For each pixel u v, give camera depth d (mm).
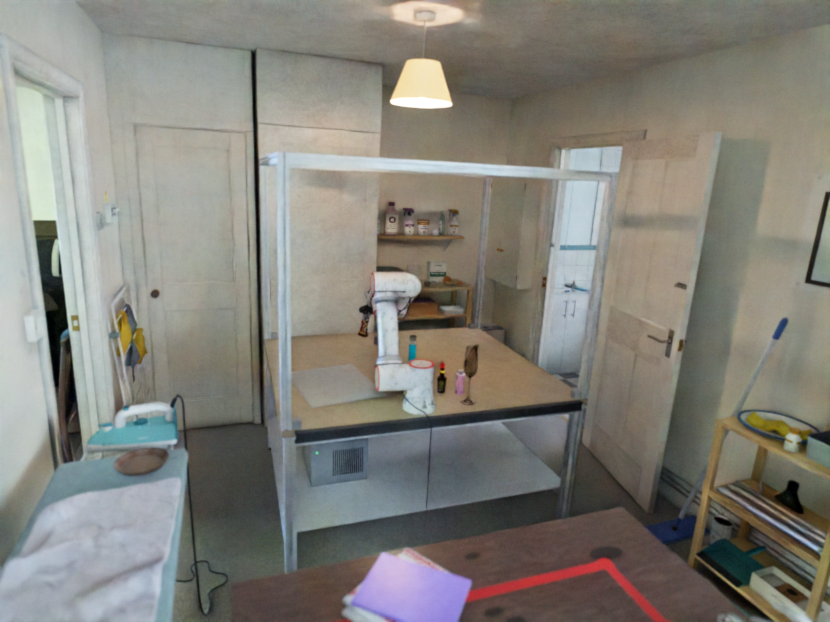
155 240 3217
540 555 1359
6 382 1455
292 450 2127
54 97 2239
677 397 2964
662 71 2974
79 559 1178
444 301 4746
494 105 4454
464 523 2745
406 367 2270
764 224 2451
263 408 3738
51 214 5552
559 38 2570
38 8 1853
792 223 2330
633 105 3191
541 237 4129
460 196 4550
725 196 2634
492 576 1278
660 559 1366
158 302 3309
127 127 3010
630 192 3100
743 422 2234
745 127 2520
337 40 2814
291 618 1130
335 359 2920
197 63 3065
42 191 5476
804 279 2292
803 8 2002
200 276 3367
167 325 3368
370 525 2693
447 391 2552
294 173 3308
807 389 2298
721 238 2664
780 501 2321
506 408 2399
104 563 1173
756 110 2466
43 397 1742
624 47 2676
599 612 1186
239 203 3331
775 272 2411
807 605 1982
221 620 2083
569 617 1168
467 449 3034
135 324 3053
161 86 3031
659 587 1269
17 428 1518
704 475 2535
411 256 4529
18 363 1545
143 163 3094
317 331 3614
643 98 3114
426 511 2829
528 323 4390
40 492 1679
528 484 2711
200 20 2561
